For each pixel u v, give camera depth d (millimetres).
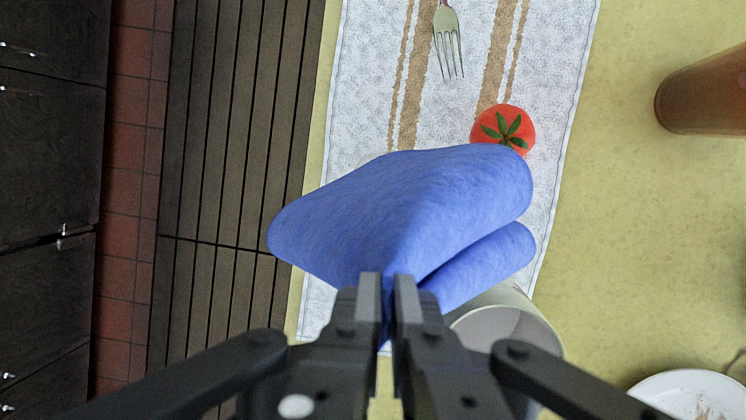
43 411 1250
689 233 412
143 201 1439
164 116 1393
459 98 406
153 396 72
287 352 91
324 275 203
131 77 1383
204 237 1440
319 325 449
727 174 402
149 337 1520
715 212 407
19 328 1120
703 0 383
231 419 95
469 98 406
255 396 87
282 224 273
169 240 1451
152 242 1457
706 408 425
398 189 192
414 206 170
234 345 89
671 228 412
